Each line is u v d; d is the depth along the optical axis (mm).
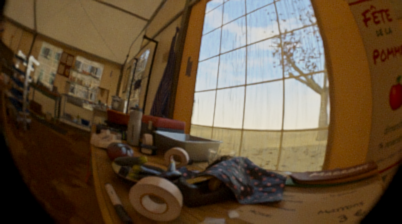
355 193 87
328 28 600
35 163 350
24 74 825
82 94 3534
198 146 645
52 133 1539
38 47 2370
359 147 319
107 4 2630
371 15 314
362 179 118
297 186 286
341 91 493
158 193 166
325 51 599
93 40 3455
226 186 273
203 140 844
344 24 521
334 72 543
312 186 251
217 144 715
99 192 163
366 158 226
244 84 953
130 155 392
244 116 883
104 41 3597
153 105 1458
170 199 165
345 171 212
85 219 285
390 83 209
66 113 2746
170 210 157
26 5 1147
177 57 1634
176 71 1597
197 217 182
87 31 3135
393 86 187
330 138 468
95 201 638
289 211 166
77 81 3273
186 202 225
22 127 594
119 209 127
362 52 422
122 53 4152
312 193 213
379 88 273
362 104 381
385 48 247
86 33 3177
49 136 1311
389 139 130
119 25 3282
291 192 261
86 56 3774
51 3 1899
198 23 1623
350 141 377
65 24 2665
